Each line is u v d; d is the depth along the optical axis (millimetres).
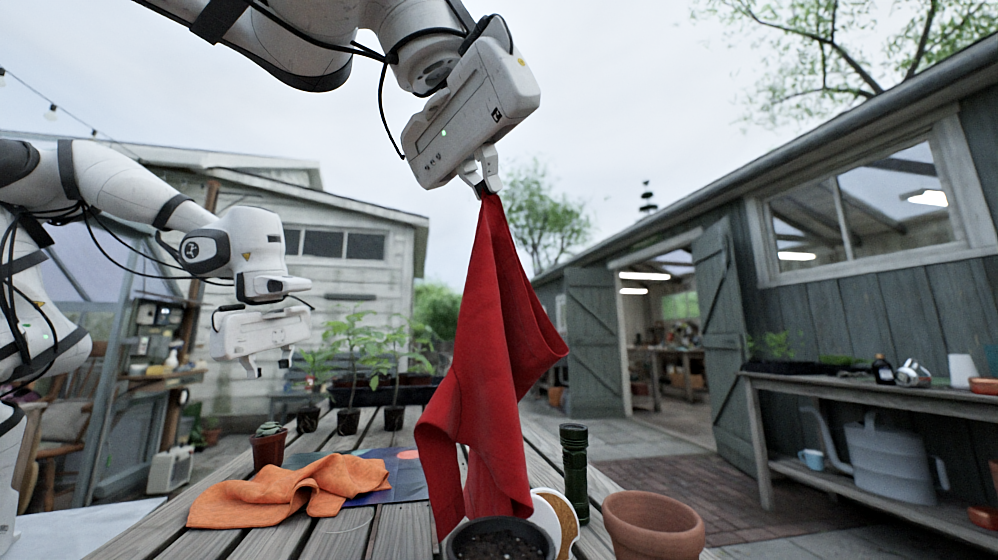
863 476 1754
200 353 3776
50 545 598
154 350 2280
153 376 2134
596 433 3738
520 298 340
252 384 3821
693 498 2214
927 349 1861
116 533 635
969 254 1727
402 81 363
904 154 3778
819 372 2073
